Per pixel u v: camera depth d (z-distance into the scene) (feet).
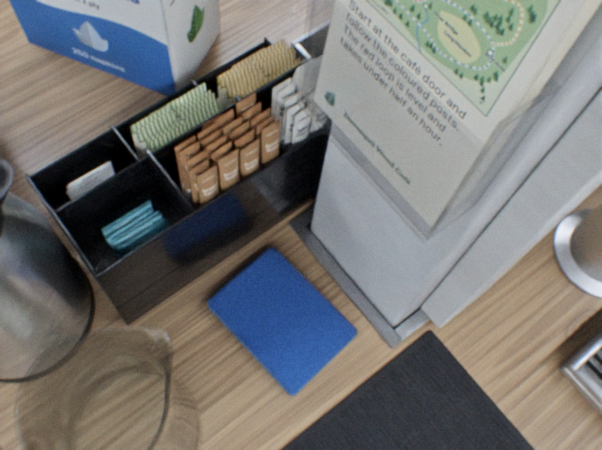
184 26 1.934
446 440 1.716
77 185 1.762
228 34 2.260
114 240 1.538
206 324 1.832
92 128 2.077
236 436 1.712
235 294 1.818
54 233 1.517
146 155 1.658
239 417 1.732
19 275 1.343
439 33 0.833
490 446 1.717
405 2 0.854
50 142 2.048
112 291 1.561
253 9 2.311
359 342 1.833
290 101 1.545
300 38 2.053
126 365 1.774
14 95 2.113
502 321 1.879
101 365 1.771
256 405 1.747
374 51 0.966
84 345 1.791
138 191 1.784
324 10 2.326
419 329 1.857
